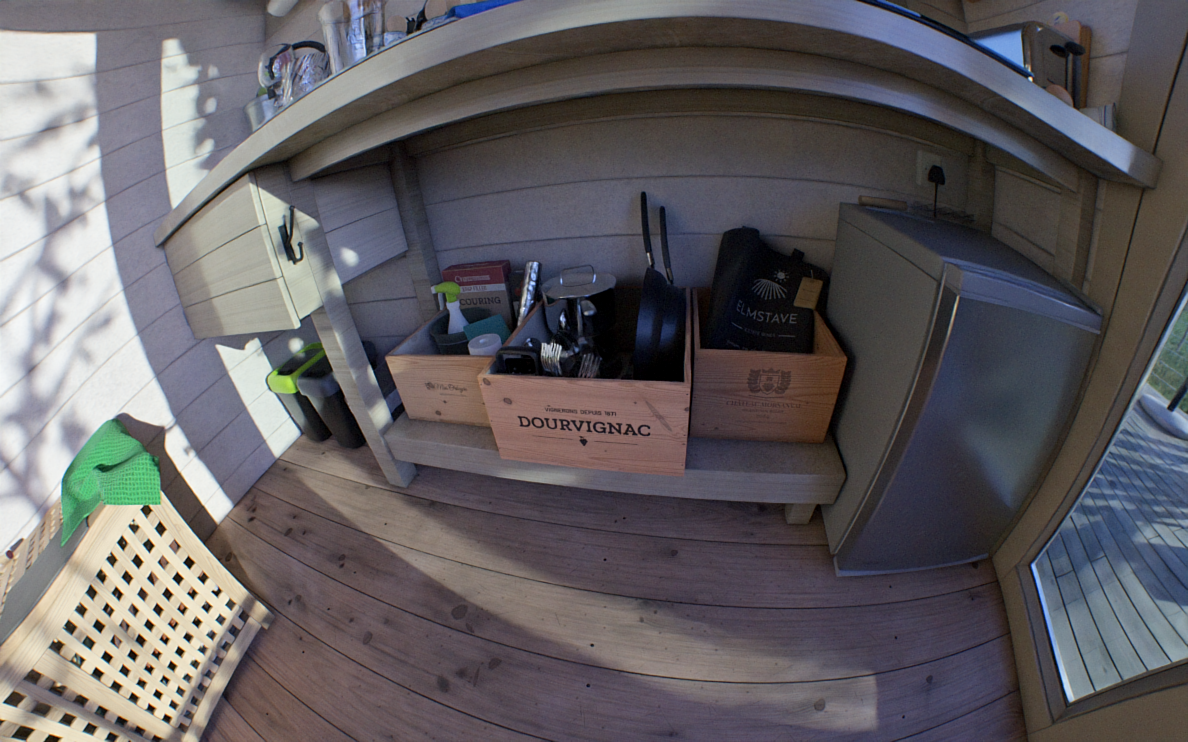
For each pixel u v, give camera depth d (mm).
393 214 945
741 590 661
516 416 720
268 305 636
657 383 606
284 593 712
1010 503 401
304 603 695
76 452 369
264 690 486
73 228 291
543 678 571
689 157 796
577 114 763
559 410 684
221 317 715
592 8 264
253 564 777
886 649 468
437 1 615
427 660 603
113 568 266
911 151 602
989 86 149
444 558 812
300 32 730
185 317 780
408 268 1155
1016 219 431
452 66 345
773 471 670
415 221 979
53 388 292
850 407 646
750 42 312
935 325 362
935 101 269
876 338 541
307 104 366
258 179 504
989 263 319
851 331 648
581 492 938
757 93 637
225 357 949
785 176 755
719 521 808
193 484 814
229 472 960
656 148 804
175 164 613
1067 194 199
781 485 678
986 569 484
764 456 706
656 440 666
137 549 340
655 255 950
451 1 651
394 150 868
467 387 842
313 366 1095
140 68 296
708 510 838
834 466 649
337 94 355
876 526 517
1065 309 215
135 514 352
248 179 484
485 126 821
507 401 705
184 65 460
